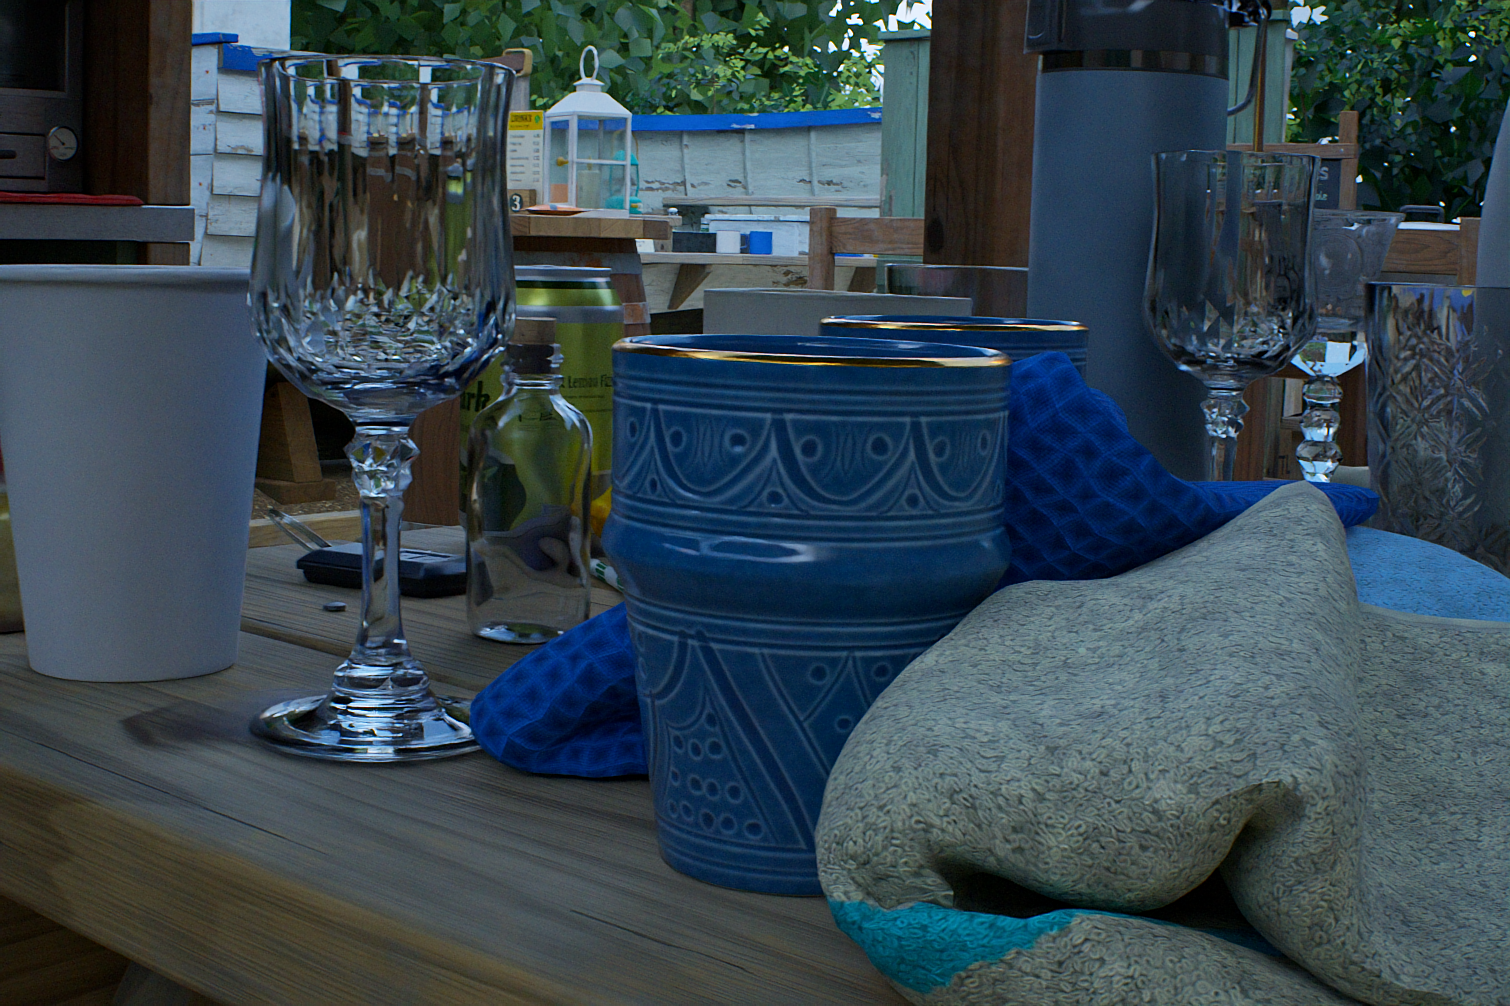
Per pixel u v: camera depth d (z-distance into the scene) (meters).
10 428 0.567
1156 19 0.813
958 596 0.393
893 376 0.377
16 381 0.560
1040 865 0.314
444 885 0.402
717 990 0.348
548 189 4.247
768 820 0.396
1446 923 0.324
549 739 0.479
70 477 0.559
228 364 0.571
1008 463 0.438
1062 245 0.838
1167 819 0.312
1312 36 10.597
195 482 0.570
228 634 0.594
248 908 0.415
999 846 0.313
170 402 0.560
